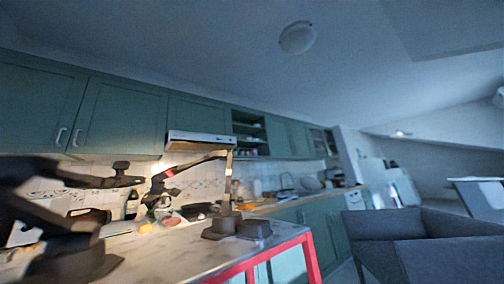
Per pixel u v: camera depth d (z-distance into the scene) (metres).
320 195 1.482
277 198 1.443
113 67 1.381
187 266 0.386
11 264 0.501
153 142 1.077
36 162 0.275
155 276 0.354
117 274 0.374
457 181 2.022
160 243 0.547
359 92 2.327
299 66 1.664
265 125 1.807
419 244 0.716
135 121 1.059
